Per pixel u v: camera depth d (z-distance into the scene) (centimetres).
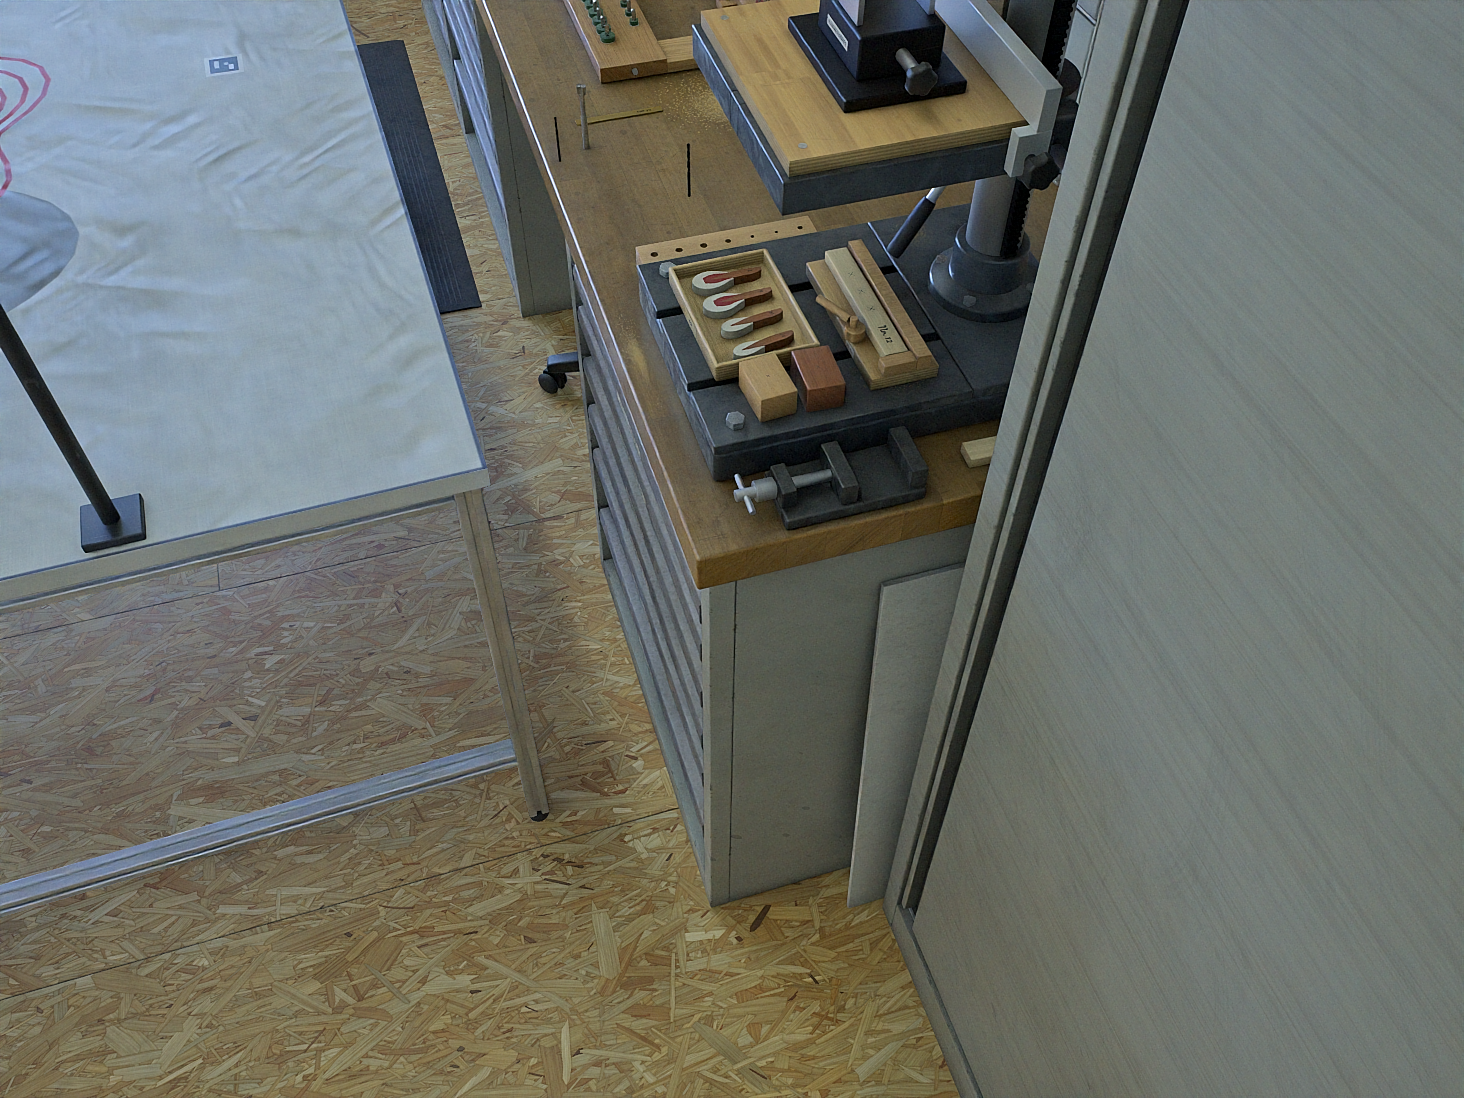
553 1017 183.2
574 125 169.9
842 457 125.5
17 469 138.0
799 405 128.2
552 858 198.9
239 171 173.9
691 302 137.6
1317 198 69.9
